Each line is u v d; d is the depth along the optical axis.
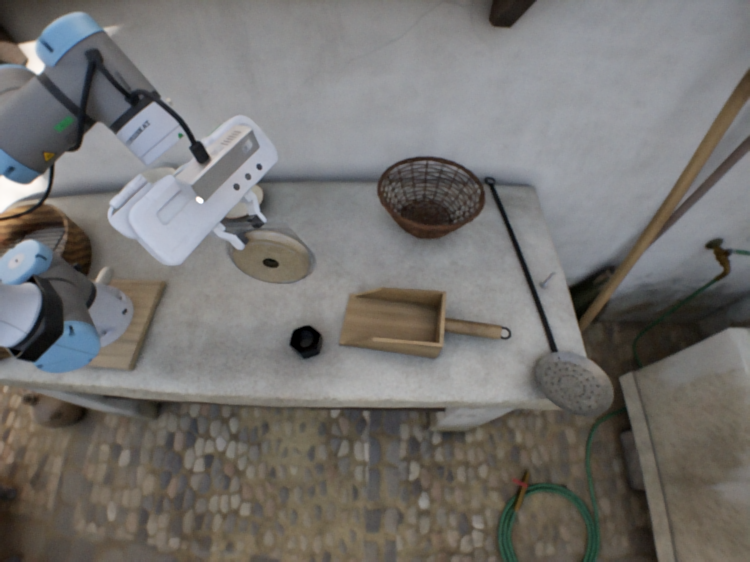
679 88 0.516
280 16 0.472
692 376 0.848
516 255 0.665
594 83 0.540
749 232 0.848
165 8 0.446
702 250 0.955
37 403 1.098
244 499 1.157
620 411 1.260
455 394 0.535
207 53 0.522
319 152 0.728
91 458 1.217
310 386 0.546
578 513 1.103
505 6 0.391
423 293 0.567
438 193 0.720
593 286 1.105
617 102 0.566
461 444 1.238
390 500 1.152
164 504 1.145
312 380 0.551
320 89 0.593
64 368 0.410
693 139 0.609
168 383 0.551
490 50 0.511
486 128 0.655
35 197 0.820
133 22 0.460
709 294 1.207
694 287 1.166
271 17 0.473
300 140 0.699
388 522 1.118
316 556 1.070
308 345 0.580
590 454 1.200
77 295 0.439
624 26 0.440
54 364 0.394
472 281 0.637
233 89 0.588
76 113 0.245
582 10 0.431
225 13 0.463
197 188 0.276
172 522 1.116
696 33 0.428
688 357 0.867
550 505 1.124
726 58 0.452
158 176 0.732
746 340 0.713
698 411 0.820
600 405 0.481
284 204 0.742
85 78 0.229
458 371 0.553
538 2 0.431
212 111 0.630
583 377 0.526
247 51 0.523
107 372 0.560
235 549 1.079
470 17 0.464
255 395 0.542
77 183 0.785
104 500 1.144
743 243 0.898
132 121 0.268
